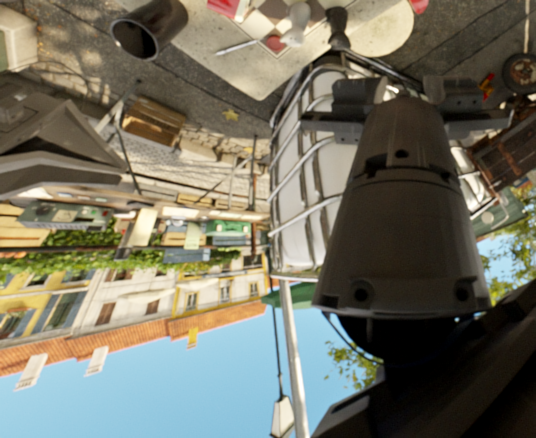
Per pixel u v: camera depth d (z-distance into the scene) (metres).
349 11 0.353
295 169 0.669
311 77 0.902
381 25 0.739
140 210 0.460
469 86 0.142
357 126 0.133
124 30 0.124
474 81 0.141
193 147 1.167
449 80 0.141
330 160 0.595
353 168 0.076
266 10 0.283
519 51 2.120
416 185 0.058
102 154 0.063
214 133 1.235
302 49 0.366
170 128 0.831
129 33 0.132
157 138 0.826
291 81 1.137
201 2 0.216
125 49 0.126
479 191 1.049
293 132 0.820
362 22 0.381
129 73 0.607
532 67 1.920
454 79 0.141
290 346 0.577
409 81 1.534
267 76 0.370
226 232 0.838
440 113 0.136
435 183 0.061
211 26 0.249
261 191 2.054
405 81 1.523
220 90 1.029
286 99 1.200
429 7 1.269
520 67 1.991
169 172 1.139
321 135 0.676
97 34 0.410
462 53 1.731
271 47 0.324
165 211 0.553
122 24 0.118
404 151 0.075
